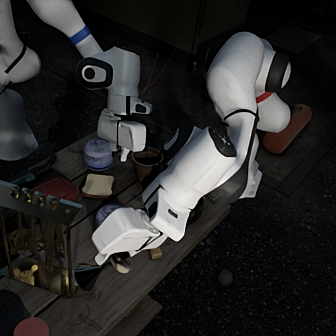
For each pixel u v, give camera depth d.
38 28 4.409
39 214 1.084
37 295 1.227
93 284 0.910
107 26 4.548
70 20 1.302
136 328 1.644
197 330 2.032
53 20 1.268
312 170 3.077
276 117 1.402
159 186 0.785
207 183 0.777
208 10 3.875
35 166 1.647
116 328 1.635
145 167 1.566
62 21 1.287
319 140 3.375
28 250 1.343
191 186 0.775
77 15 1.313
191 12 3.886
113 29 4.514
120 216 0.775
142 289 1.279
